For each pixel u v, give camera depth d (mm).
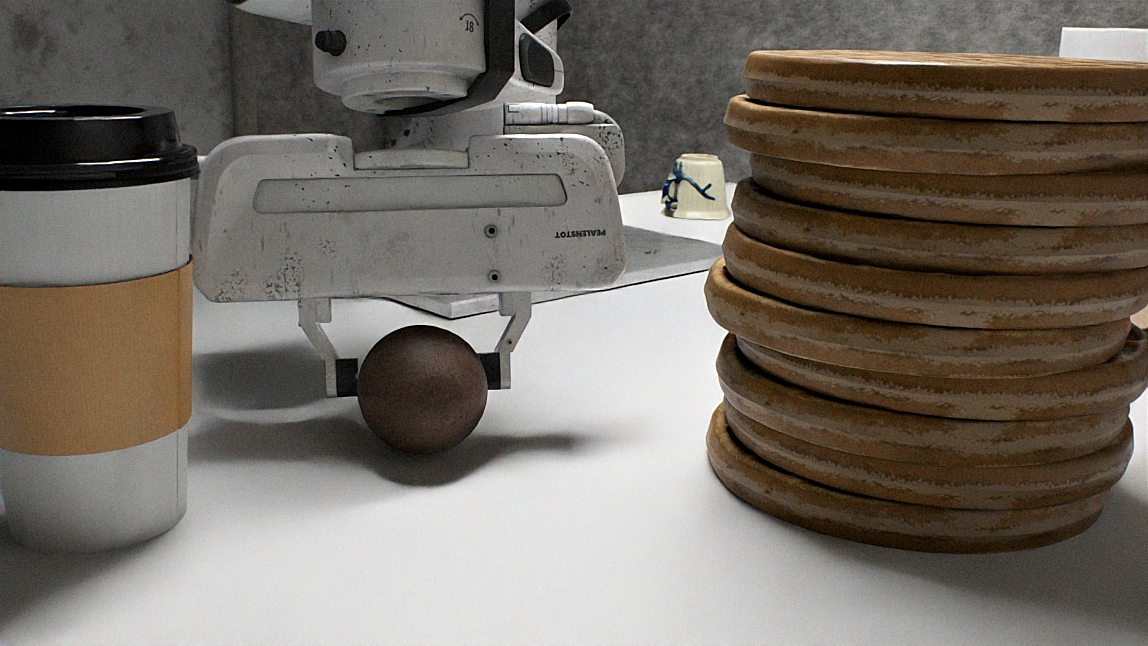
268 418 559
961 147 388
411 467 502
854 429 427
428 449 499
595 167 527
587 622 375
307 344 688
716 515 460
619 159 543
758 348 465
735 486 477
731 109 465
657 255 921
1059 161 390
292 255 507
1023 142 386
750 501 470
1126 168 404
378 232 512
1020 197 390
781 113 424
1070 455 427
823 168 422
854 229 412
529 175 525
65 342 385
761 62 446
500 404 588
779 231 437
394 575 404
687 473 503
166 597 384
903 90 391
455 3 497
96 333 388
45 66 2583
